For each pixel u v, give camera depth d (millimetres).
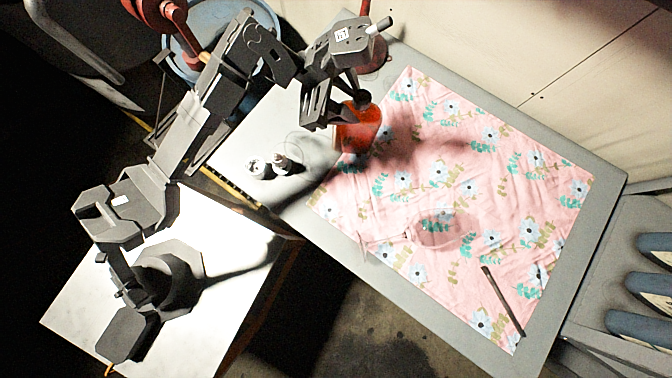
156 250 683
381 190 583
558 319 524
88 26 711
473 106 638
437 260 548
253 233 705
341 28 286
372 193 581
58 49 754
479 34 552
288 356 1293
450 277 540
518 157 606
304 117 357
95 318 650
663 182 553
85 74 854
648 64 425
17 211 1453
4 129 1375
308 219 567
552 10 444
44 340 1298
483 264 547
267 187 584
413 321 1338
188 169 877
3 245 1407
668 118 470
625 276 564
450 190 584
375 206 574
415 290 534
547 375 1285
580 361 859
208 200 726
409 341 1315
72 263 1389
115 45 788
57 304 657
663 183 552
